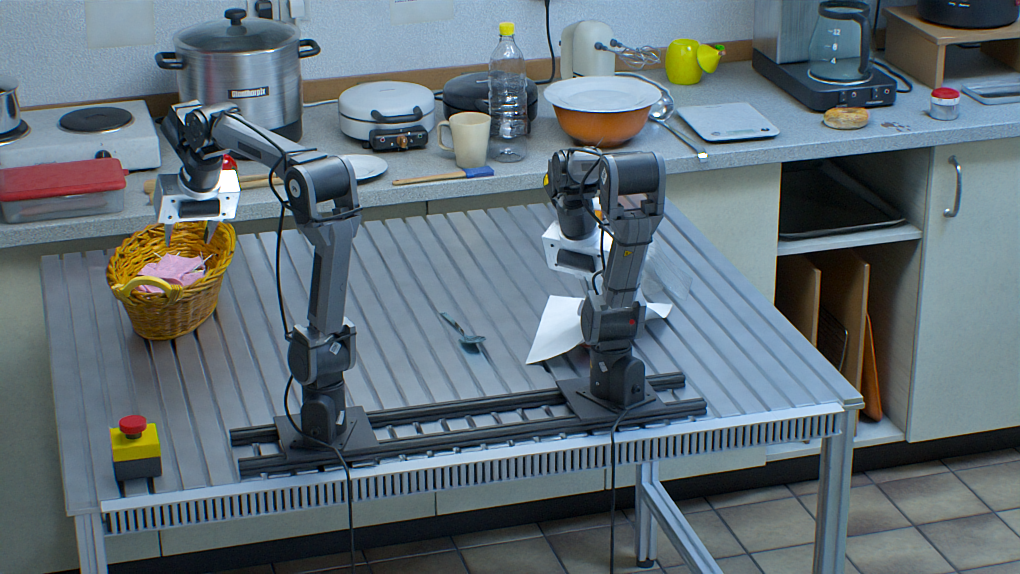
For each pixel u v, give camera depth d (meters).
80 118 3.925
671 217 3.684
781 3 4.263
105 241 3.683
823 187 4.485
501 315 3.266
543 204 3.756
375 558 4.170
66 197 3.687
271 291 3.372
